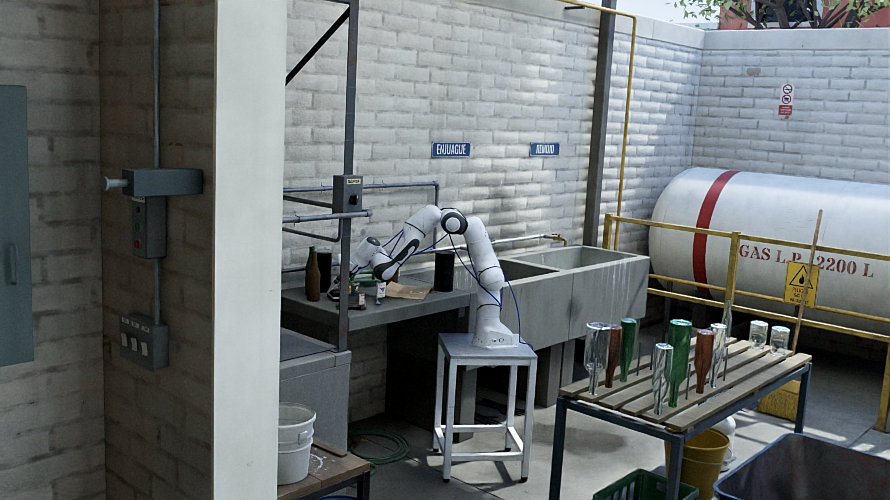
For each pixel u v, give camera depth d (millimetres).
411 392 4581
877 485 2970
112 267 2382
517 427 4637
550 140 5574
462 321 4270
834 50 6338
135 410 2371
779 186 5867
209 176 2003
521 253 5461
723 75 6944
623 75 6154
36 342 2338
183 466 2214
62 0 2246
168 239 2169
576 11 5572
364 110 4314
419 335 4488
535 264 5097
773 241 5188
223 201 2008
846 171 6352
